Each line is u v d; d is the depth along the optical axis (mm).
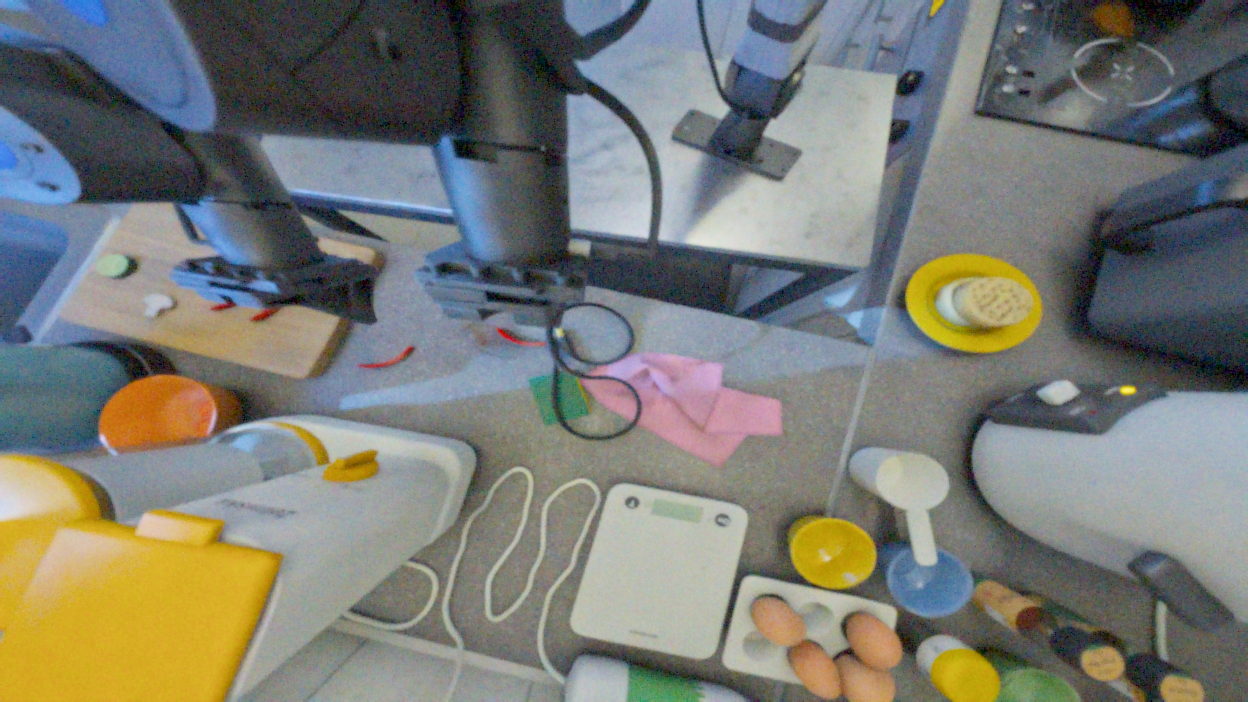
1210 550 205
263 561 146
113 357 343
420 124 80
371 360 375
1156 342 348
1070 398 298
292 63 54
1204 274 293
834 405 369
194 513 169
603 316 384
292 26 51
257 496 196
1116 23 440
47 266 542
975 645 333
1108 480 248
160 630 141
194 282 206
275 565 148
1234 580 200
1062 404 298
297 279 222
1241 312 273
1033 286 373
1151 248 334
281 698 260
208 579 144
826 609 322
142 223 381
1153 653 332
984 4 451
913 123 506
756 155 432
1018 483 303
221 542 153
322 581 178
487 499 347
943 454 361
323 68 57
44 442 307
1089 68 429
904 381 373
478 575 342
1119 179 412
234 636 141
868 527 350
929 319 369
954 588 312
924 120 451
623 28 118
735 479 357
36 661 139
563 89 105
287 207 217
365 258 375
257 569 145
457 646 321
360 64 61
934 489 319
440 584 340
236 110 56
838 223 429
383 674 296
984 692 273
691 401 355
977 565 344
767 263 454
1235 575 199
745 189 436
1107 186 410
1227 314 280
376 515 217
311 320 364
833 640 310
